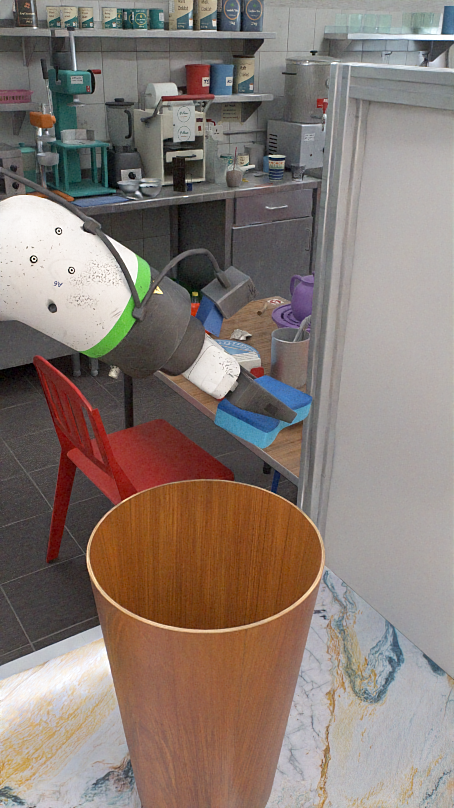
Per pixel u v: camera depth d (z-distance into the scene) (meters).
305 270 4.289
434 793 0.925
